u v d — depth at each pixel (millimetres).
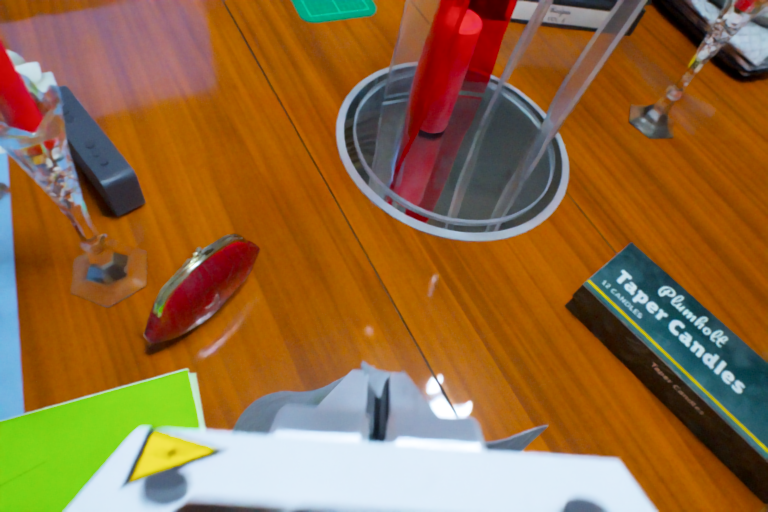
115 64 709
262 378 516
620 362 588
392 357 549
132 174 551
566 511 69
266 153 668
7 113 348
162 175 625
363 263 604
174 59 732
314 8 838
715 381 531
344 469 77
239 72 738
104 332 516
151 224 588
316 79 755
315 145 688
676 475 530
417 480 76
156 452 77
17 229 560
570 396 557
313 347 541
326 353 540
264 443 82
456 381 546
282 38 792
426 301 591
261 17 810
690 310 572
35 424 428
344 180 665
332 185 657
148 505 67
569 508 69
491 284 616
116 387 491
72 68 693
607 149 772
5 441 418
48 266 543
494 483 76
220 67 737
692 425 550
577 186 722
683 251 690
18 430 423
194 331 531
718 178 777
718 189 764
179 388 460
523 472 79
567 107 595
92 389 487
